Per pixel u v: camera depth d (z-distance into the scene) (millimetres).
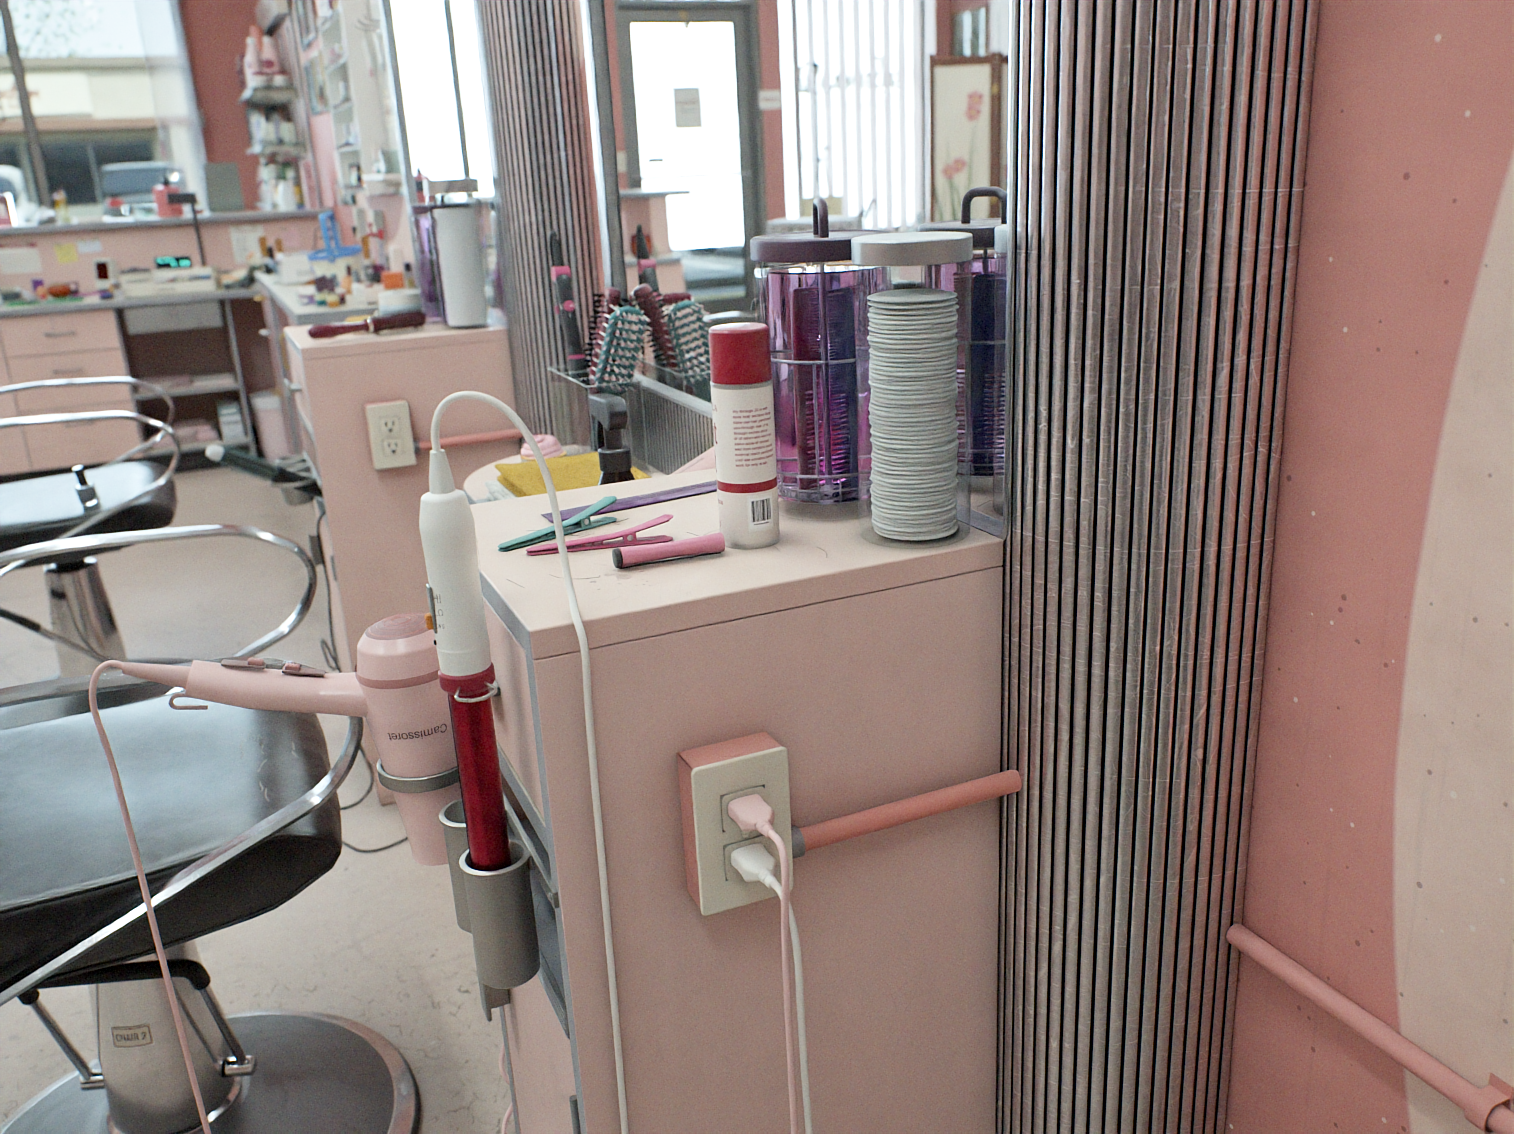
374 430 2301
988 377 979
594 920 912
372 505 2371
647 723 887
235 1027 1816
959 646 985
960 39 936
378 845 2394
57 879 1268
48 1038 1895
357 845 2398
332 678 1065
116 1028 1498
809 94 1165
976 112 934
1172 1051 1033
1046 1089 1083
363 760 2743
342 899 2222
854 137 1103
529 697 875
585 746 871
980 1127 1143
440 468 845
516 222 2269
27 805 1418
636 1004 948
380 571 2411
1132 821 968
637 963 938
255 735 1528
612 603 874
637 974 941
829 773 965
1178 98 802
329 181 5813
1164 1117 1055
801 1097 1042
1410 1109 894
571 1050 958
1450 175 743
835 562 938
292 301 3712
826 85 1133
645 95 1550
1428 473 792
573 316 1790
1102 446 887
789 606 909
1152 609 911
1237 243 831
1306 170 836
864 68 1068
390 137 4007
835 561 941
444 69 2561
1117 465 887
